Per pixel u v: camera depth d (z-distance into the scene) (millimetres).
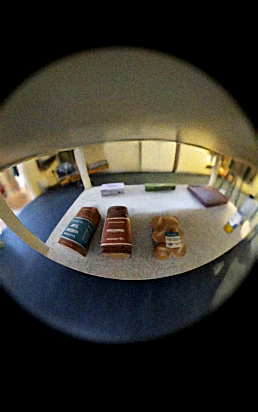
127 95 55
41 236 575
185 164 1595
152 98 56
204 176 1650
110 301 219
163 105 68
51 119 67
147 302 195
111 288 292
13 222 144
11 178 2290
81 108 70
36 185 1381
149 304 182
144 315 125
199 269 260
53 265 367
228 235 201
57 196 1293
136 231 400
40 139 121
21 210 955
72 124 119
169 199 597
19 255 310
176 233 293
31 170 1197
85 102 58
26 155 179
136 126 209
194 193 563
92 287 290
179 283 242
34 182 1317
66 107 55
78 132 192
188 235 318
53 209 967
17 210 953
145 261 265
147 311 144
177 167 1724
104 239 263
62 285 258
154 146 1569
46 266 342
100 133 273
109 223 321
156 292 239
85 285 295
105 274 230
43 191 1507
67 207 993
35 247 220
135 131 288
